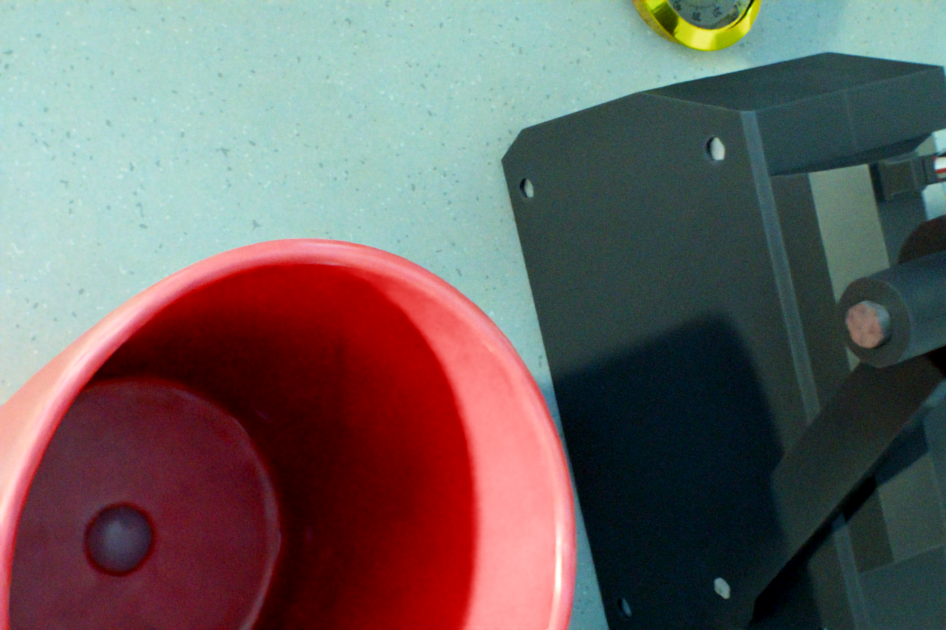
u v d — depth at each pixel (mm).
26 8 317
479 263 378
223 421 327
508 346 264
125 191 326
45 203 316
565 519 268
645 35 414
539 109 392
